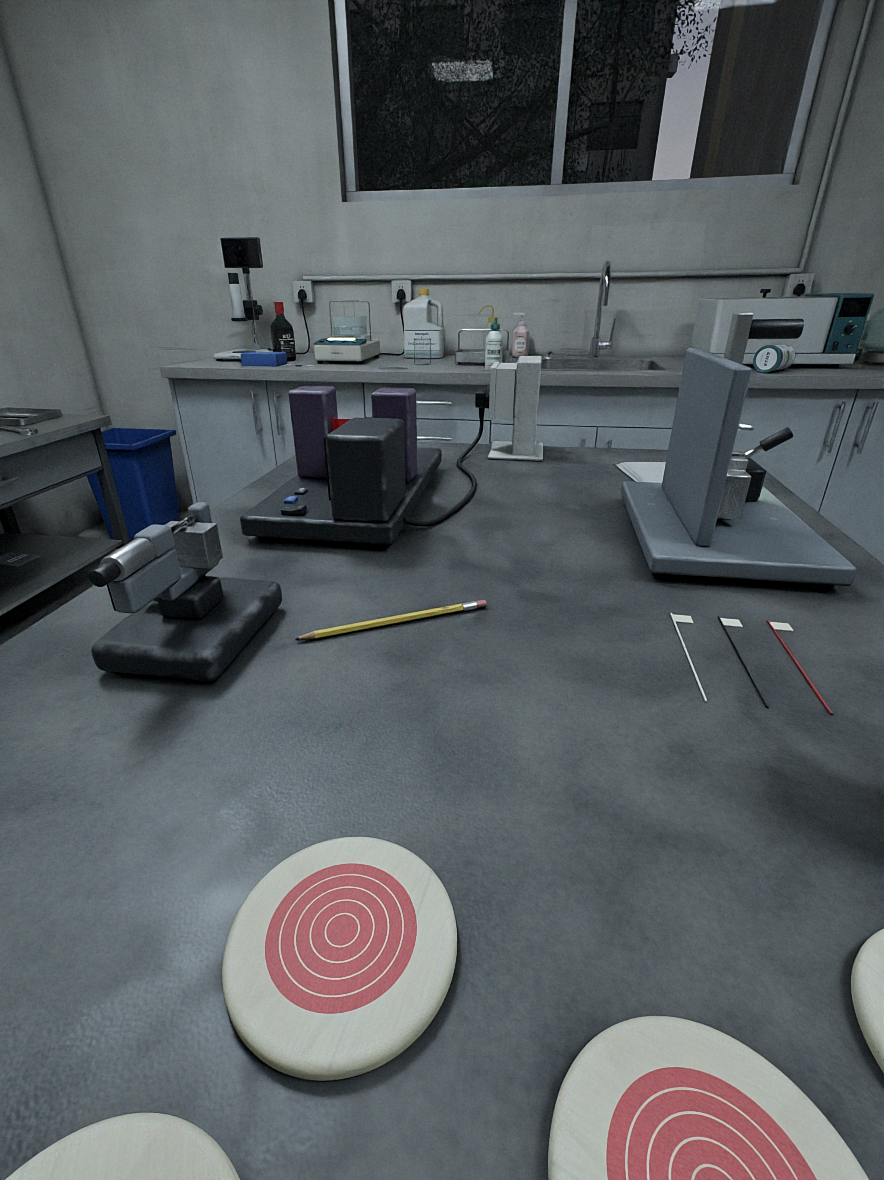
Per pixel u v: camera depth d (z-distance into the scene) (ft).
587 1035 0.760
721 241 7.741
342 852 0.966
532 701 1.368
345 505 2.093
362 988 0.780
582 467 3.185
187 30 7.735
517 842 1.020
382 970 0.800
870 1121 0.688
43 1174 0.627
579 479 2.983
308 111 7.882
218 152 8.271
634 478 2.962
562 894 0.933
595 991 0.806
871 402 6.486
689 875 0.963
